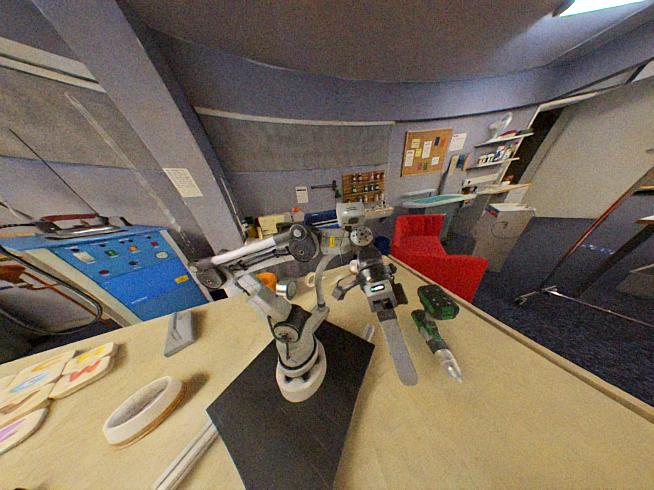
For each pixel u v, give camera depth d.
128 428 0.440
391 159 2.490
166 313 1.652
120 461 0.440
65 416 0.539
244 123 1.710
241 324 0.708
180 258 1.665
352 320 0.672
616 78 3.319
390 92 2.065
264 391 0.452
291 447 0.369
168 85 1.315
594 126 3.388
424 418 0.417
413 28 1.452
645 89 3.143
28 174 1.557
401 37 1.500
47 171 1.567
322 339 0.565
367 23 1.338
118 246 1.386
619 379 1.248
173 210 1.833
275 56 1.534
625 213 3.660
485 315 0.678
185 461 0.389
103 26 1.171
